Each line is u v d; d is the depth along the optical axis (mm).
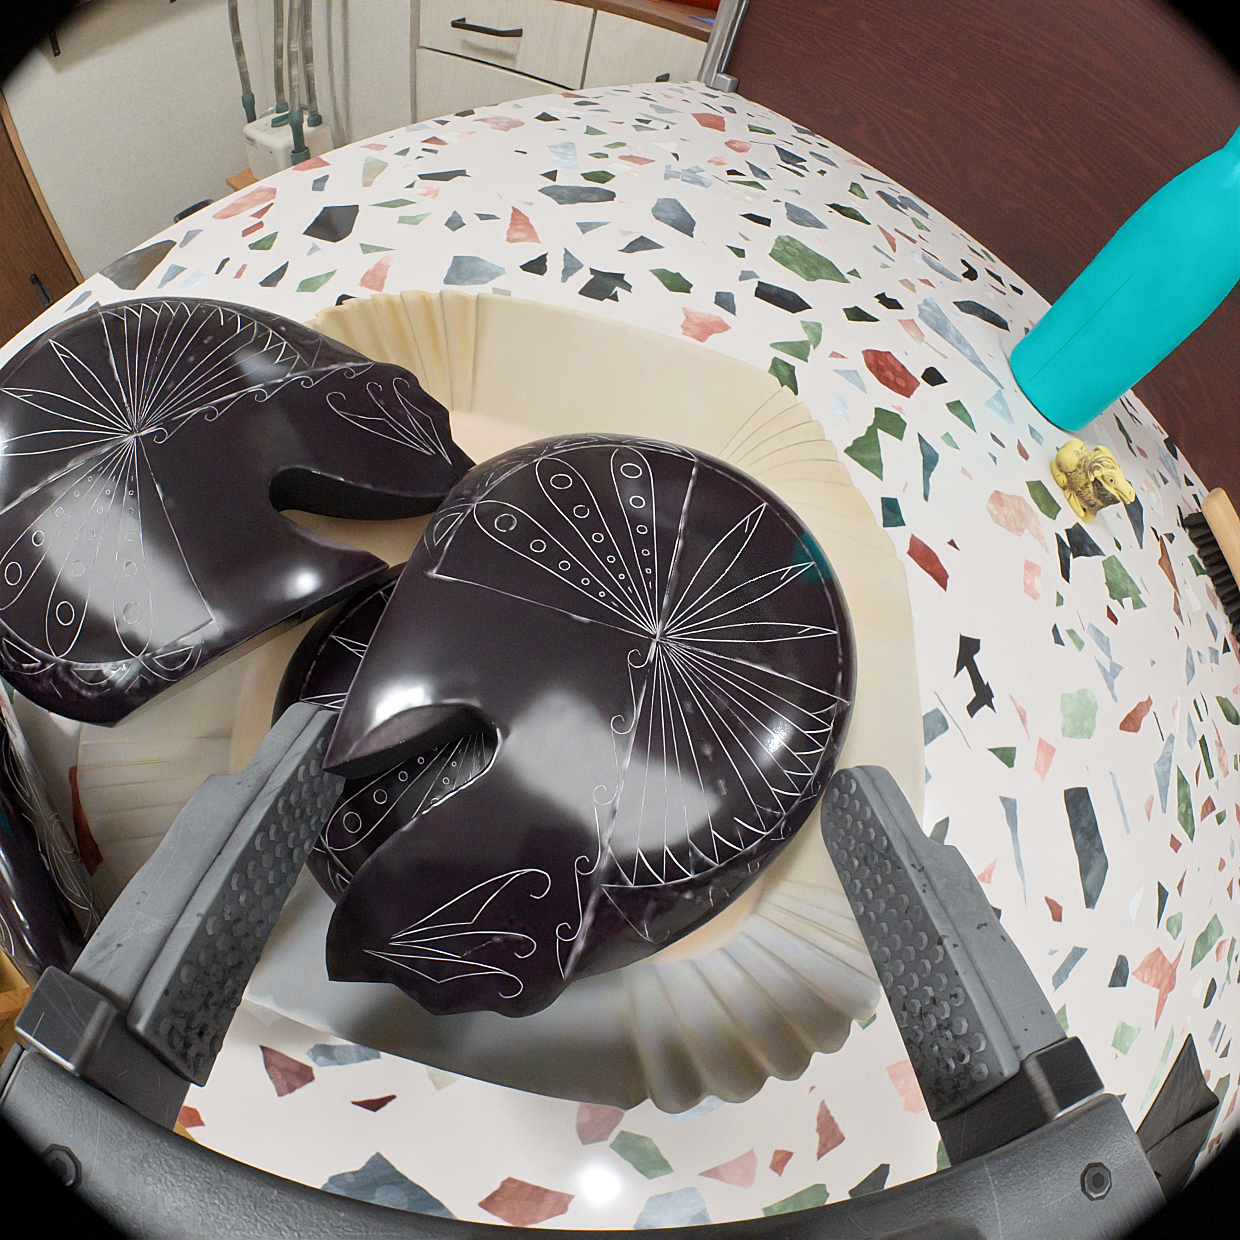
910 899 76
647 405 183
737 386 182
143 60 572
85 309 175
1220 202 112
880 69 310
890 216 341
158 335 89
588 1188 98
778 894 137
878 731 142
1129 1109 116
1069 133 242
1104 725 193
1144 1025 136
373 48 668
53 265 864
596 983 117
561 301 219
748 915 139
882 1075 124
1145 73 154
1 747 52
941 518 213
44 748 111
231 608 95
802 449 187
